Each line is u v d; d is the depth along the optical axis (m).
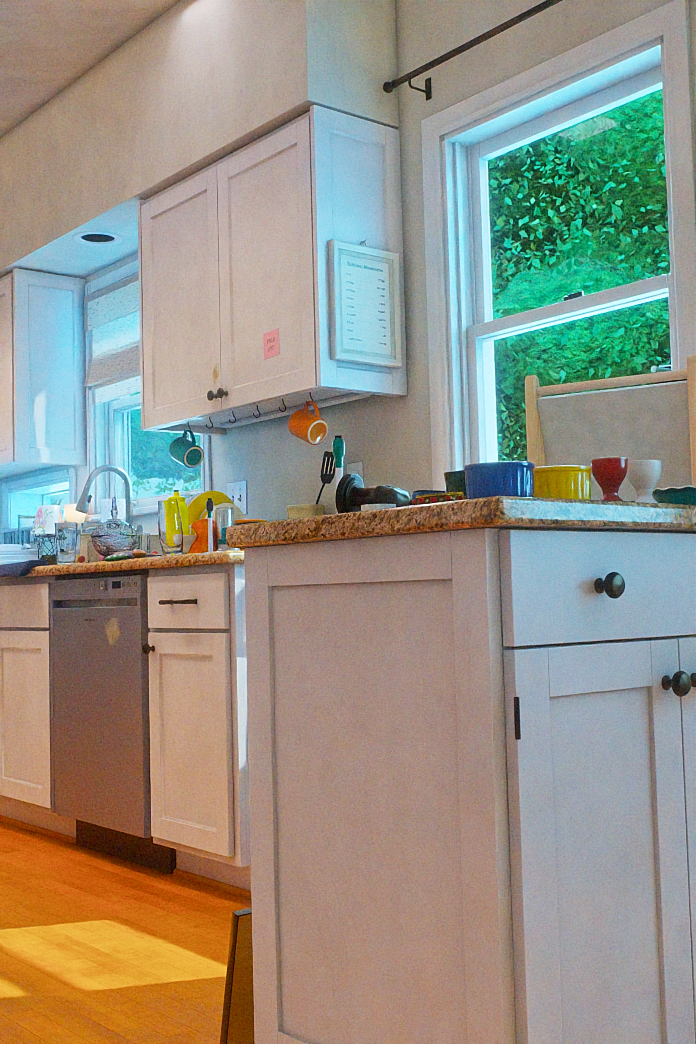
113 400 5.105
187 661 3.281
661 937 1.572
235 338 3.679
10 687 4.176
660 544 1.622
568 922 1.468
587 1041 1.476
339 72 3.452
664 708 1.604
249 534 1.789
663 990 1.568
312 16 3.402
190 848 3.274
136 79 4.136
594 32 3.019
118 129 4.230
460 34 3.394
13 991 2.454
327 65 3.425
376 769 1.598
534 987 1.412
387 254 3.495
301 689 1.730
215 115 3.741
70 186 4.514
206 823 3.191
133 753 3.482
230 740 3.121
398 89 3.596
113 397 4.887
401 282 3.550
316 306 3.355
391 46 3.589
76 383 5.084
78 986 2.475
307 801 1.713
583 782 1.503
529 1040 1.401
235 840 3.106
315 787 1.700
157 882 3.373
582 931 1.483
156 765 3.384
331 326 3.364
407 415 3.535
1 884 3.399
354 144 3.478
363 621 1.625
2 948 2.764
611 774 1.538
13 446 4.927
